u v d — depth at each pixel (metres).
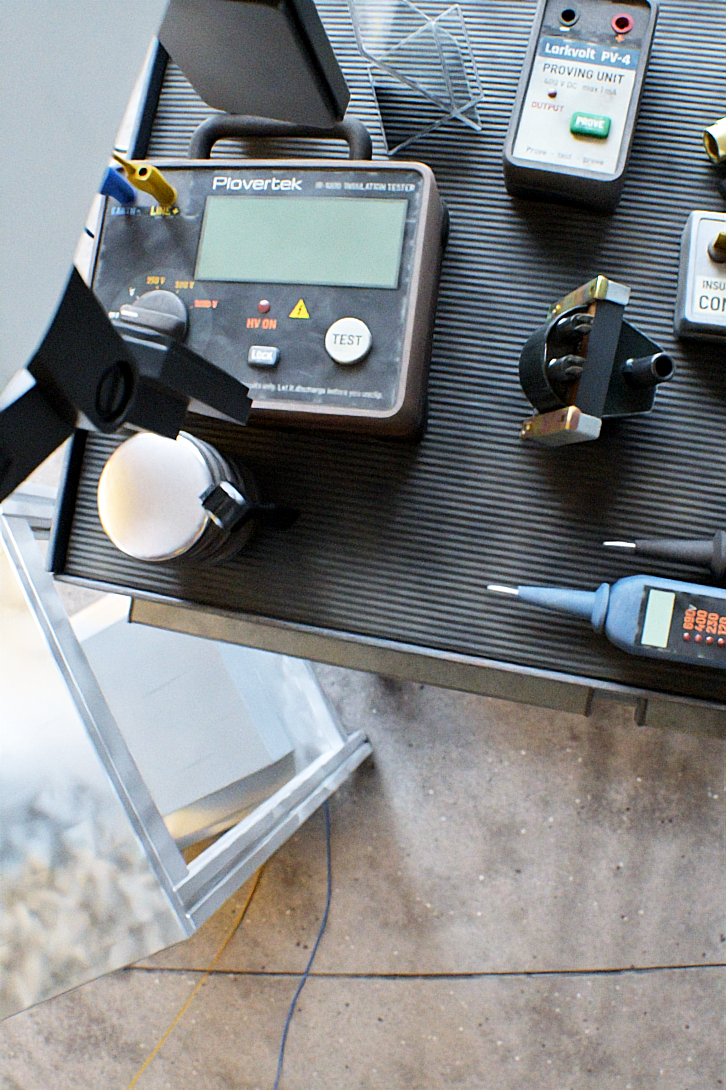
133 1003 1.424
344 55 0.534
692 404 0.484
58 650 0.658
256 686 1.217
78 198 0.080
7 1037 1.467
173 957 1.413
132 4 0.076
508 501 0.501
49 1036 1.451
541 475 0.498
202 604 0.530
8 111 0.064
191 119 0.551
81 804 0.636
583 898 1.295
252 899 1.392
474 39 0.518
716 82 0.489
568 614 0.477
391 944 1.346
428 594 0.507
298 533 0.523
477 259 0.511
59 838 0.638
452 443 0.509
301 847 1.381
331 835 1.373
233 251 0.468
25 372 0.102
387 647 0.506
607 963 1.282
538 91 0.466
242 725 1.144
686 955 1.261
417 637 0.507
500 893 1.319
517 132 0.468
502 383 0.505
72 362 0.098
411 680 0.549
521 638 0.496
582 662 0.489
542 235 0.505
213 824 1.262
